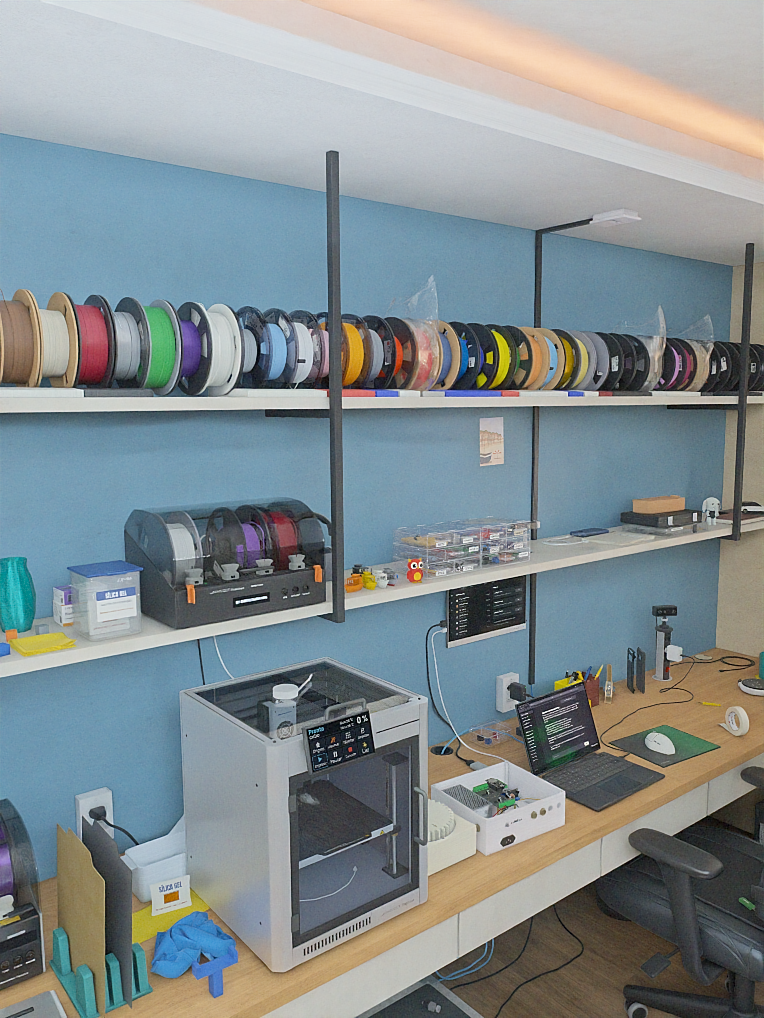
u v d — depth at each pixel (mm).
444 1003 2127
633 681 3204
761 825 3071
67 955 1571
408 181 2084
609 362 2563
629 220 2431
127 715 1981
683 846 2104
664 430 3245
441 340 2181
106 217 1839
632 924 2968
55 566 1843
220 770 1667
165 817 2069
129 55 1318
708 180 2171
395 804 1796
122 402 1607
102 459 1885
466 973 2711
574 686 2544
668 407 3232
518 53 1803
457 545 2428
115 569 1675
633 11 1612
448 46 1766
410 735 1706
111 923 1539
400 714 1684
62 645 1604
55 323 1580
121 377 1699
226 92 1478
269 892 1545
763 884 2008
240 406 1766
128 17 1214
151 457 1957
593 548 2652
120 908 1500
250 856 1596
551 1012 2544
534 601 2844
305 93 1485
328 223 1846
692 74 1926
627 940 2880
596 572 3063
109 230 1846
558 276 2779
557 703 2481
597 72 1911
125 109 1561
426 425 2479
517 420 2722
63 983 1543
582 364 2517
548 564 2443
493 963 2767
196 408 1704
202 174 1968
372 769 1910
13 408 1486
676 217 2515
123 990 1504
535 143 1782
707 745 2599
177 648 2045
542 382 2417
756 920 2122
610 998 2602
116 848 1504
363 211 2264
